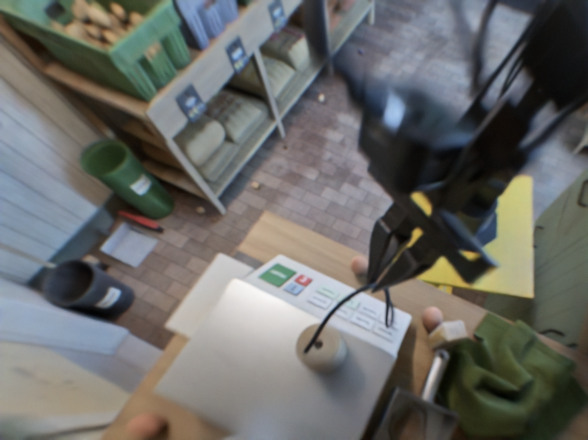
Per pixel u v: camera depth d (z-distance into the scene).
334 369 0.355
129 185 1.331
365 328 0.431
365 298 0.486
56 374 0.893
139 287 1.459
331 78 1.966
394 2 2.246
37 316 1.008
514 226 0.671
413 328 0.515
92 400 0.845
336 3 1.908
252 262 0.488
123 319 1.407
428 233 0.195
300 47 1.703
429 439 0.458
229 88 1.721
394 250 0.246
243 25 1.188
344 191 1.690
